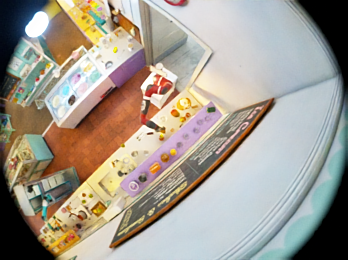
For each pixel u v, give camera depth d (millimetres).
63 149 3098
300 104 628
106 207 2253
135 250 649
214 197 658
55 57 3187
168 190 1083
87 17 2468
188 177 1020
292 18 445
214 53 1254
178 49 3465
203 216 584
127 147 2366
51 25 3207
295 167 389
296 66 647
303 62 580
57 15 3241
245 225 372
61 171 2766
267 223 295
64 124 2414
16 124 2950
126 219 1132
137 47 2472
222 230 427
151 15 1728
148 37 2289
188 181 957
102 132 3213
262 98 1154
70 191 2807
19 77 2085
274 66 809
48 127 3082
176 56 3449
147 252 573
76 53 1991
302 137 458
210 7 836
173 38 2843
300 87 718
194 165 1146
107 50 2426
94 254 880
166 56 3429
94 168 3147
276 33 609
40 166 2555
